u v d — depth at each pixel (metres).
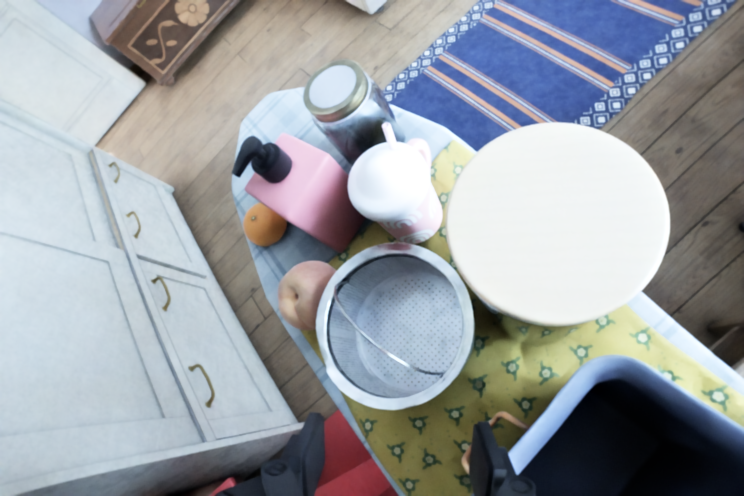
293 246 0.512
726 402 0.288
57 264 0.955
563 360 0.350
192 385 1.035
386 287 0.442
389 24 1.698
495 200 0.183
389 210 0.341
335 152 0.524
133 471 0.729
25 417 0.627
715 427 0.193
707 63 1.110
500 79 1.389
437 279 0.420
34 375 0.694
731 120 1.046
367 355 0.430
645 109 1.154
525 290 0.167
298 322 0.410
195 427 0.936
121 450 0.722
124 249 1.251
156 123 2.279
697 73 1.115
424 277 0.427
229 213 1.784
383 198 0.341
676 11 1.181
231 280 1.677
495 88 1.388
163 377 0.978
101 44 2.285
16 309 0.763
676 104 1.119
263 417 1.185
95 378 0.807
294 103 0.584
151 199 1.709
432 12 1.616
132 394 0.861
